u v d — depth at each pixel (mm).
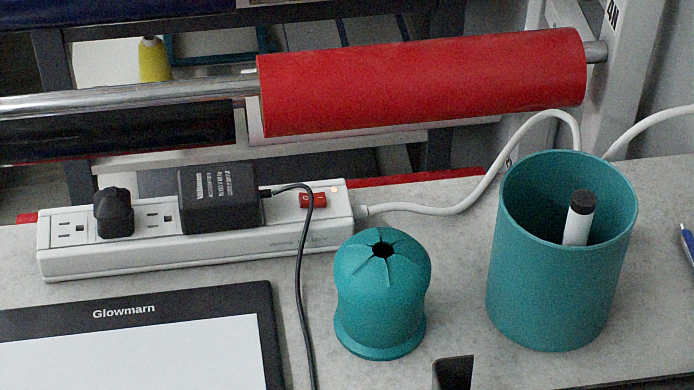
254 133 1321
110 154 1322
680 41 1060
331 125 1055
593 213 768
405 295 792
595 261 772
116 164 1662
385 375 830
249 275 895
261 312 858
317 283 890
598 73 1116
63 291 882
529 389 823
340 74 1037
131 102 1033
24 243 916
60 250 866
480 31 1817
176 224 886
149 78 1717
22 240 918
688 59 1047
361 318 813
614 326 863
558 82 1062
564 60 1059
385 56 1048
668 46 1089
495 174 969
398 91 1043
